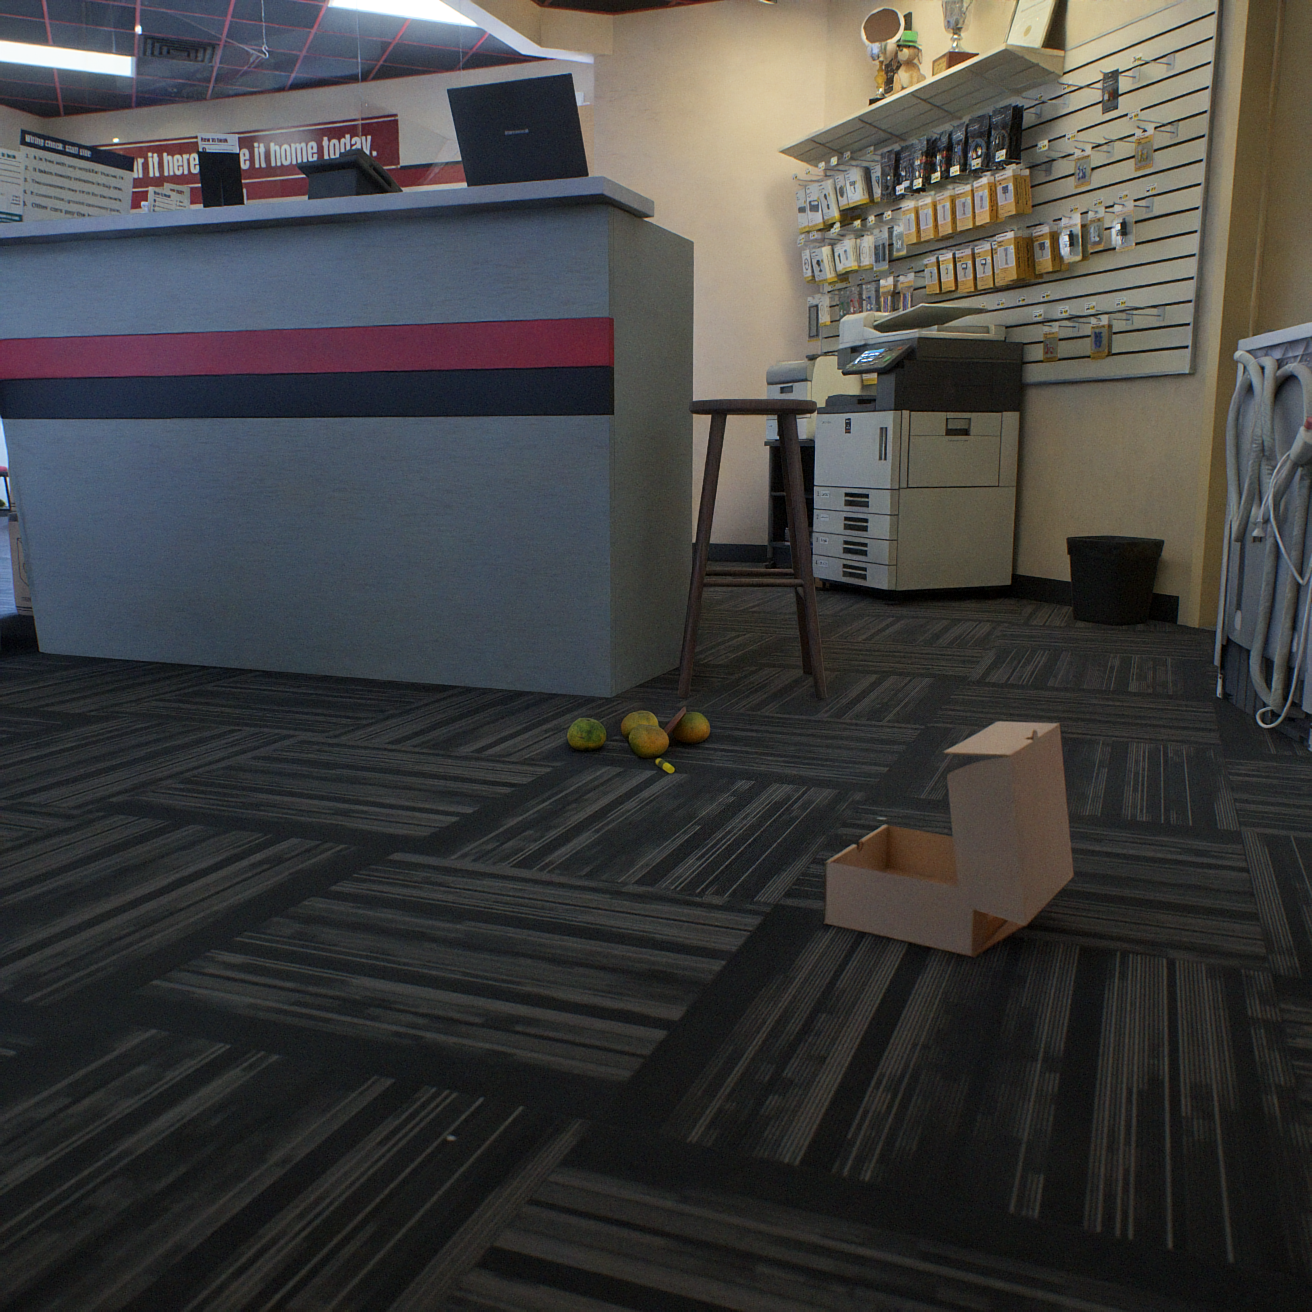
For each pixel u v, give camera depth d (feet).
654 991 4.751
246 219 10.588
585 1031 4.426
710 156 22.073
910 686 10.882
